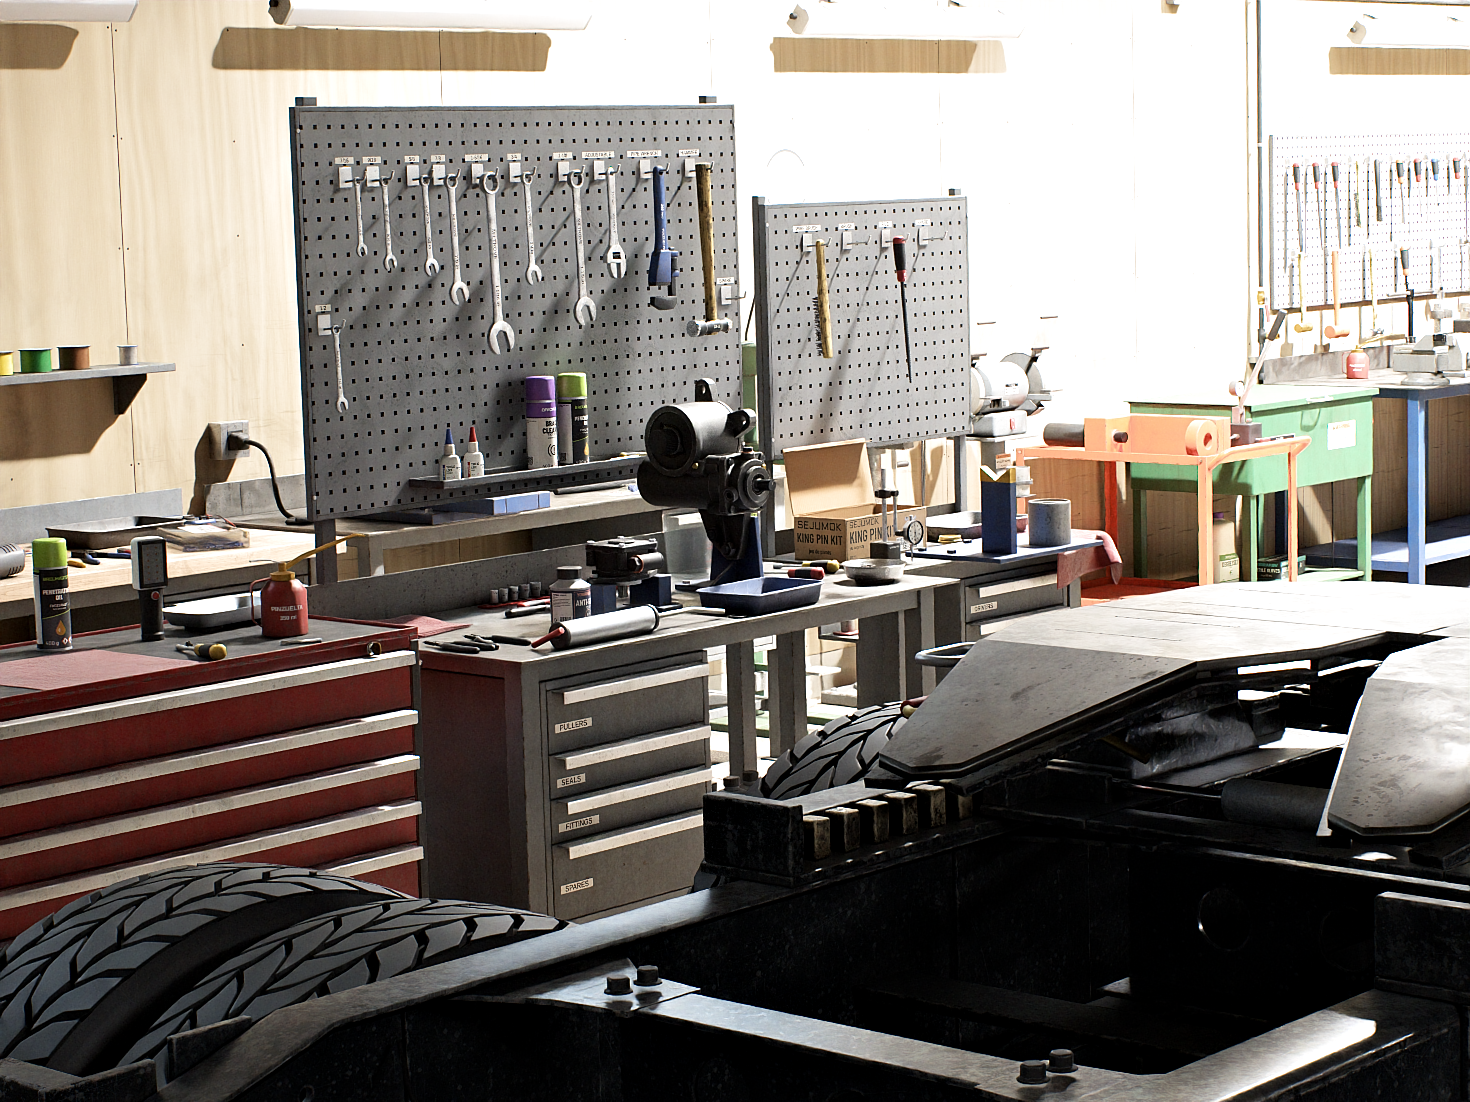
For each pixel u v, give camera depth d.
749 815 3.313
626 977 2.938
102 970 3.448
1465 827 2.960
